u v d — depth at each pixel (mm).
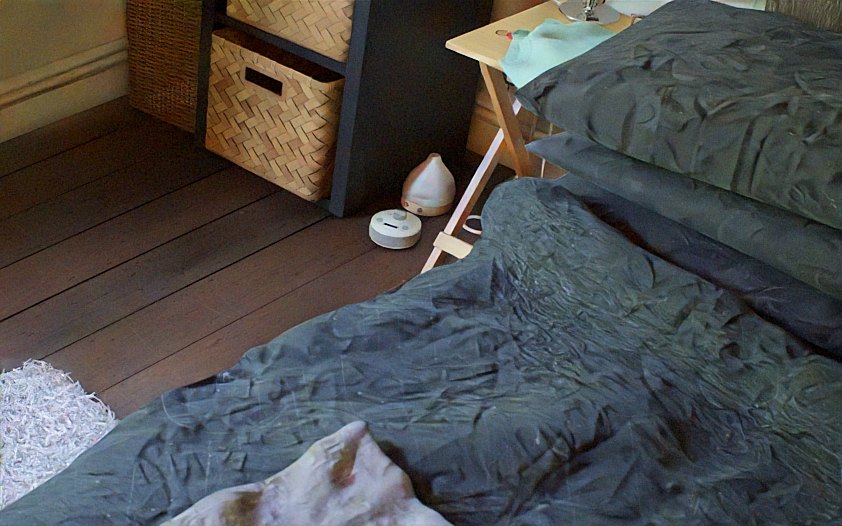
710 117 1700
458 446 1459
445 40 2853
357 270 2793
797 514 1453
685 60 1787
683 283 1637
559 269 1713
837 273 1680
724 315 1599
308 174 2881
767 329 1595
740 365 1584
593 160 1869
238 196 2975
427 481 1426
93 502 1374
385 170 2954
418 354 1618
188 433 1471
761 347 1578
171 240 2818
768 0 2092
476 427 1486
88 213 2866
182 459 1434
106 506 1370
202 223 2876
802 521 1441
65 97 3137
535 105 1802
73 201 2897
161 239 2814
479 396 1565
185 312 2624
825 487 1488
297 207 2961
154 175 3011
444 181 2933
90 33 3115
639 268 1658
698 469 1500
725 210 1770
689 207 1791
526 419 1507
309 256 2817
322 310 2673
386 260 2832
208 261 2767
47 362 2460
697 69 1769
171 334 2565
